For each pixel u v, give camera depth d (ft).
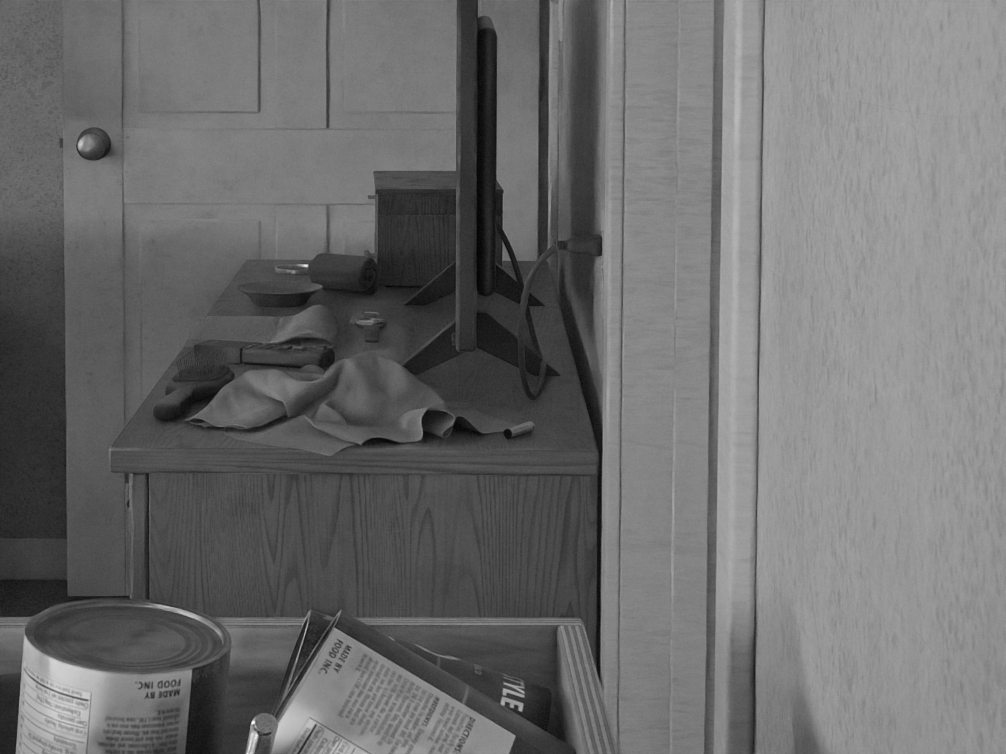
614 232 7.047
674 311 7.034
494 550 7.431
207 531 7.442
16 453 15.895
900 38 2.558
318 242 15.198
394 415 7.721
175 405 7.800
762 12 3.724
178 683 2.966
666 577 7.111
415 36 15.109
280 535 7.439
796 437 3.347
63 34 15.059
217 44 15.091
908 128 2.510
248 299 10.554
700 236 6.988
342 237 15.228
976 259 2.172
